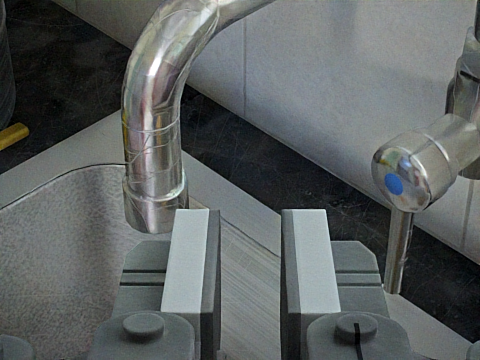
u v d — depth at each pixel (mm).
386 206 797
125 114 407
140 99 399
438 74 704
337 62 767
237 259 791
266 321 796
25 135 767
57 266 857
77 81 912
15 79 915
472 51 567
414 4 692
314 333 141
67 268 866
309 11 764
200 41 399
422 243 770
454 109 587
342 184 816
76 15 985
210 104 888
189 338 139
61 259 857
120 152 842
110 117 874
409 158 555
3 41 839
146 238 862
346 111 783
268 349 808
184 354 136
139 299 160
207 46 866
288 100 824
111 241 869
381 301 159
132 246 871
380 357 135
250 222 784
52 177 821
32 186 814
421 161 555
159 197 425
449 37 683
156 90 397
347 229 781
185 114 879
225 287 816
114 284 893
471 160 586
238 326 824
